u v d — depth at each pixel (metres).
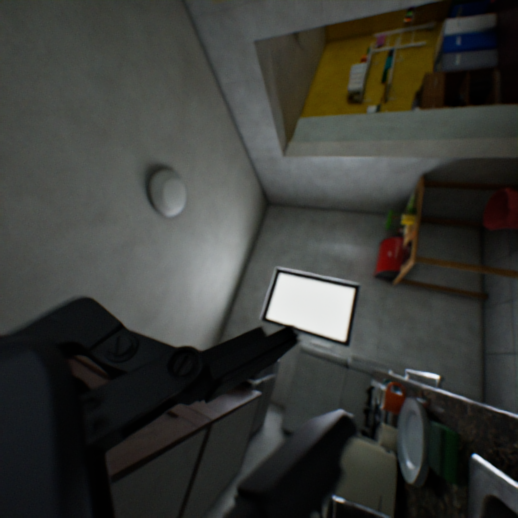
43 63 0.843
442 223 2.305
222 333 2.562
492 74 2.485
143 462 0.419
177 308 1.782
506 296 1.714
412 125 2.019
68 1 0.875
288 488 0.056
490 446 0.382
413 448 0.625
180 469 0.543
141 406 0.058
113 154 1.130
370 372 1.542
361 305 2.260
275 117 1.921
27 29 0.791
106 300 1.234
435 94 2.521
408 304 2.145
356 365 1.582
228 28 1.395
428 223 2.396
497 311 1.780
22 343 0.054
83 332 0.071
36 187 0.887
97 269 1.160
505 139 1.657
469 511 0.395
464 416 0.467
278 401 2.131
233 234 2.386
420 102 2.622
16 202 0.843
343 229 2.649
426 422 0.590
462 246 2.213
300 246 2.721
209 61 1.611
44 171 0.901
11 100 0.786
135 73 1.157
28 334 0.066
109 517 0.065
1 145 0.784
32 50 0.811
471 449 0.427
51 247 0.966
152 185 1.343
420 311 2.094
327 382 1.590
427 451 0.541
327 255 2.576
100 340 0.071
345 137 2.188
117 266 1.257
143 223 1.360
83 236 1.072
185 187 1.624
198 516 0.689
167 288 1.642
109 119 1.084
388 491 0.705
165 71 1.311
